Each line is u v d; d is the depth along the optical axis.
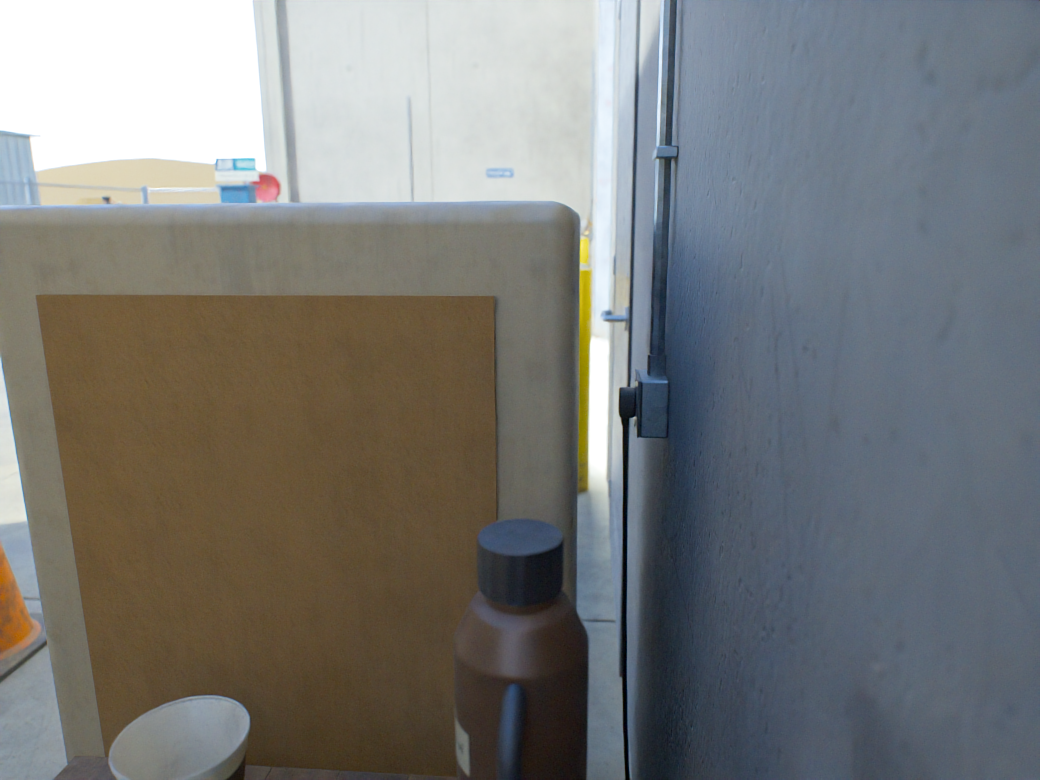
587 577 2.656
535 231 0.628
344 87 13.348
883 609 0.298
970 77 0.235
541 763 0.451
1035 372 0.199
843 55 0.352
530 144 13.299
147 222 0.655
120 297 0.665
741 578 0.561
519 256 0.634
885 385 0.299
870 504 0.313
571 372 0.664
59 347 0.681
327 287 0.654
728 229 0.629
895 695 0.285
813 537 0.389
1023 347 0.205
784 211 0.453
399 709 0.735
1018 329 0.208
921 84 0.269
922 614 0.264
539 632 0.444
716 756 0.653
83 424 0.696
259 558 0.711
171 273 0.663
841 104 0.354
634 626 1.655
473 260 0.638
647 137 1.466
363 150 13.564
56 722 1.903
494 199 13.562
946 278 0.249
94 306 0.669
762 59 0.514
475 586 0.699
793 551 0.425
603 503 3.340
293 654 0.731
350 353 0.659
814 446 0.389
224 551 0.713
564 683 0.447
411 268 0.644
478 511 0.682
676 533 0.947
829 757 0.359
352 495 0.689
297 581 0.713
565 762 0.460
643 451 1.471
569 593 0.712
